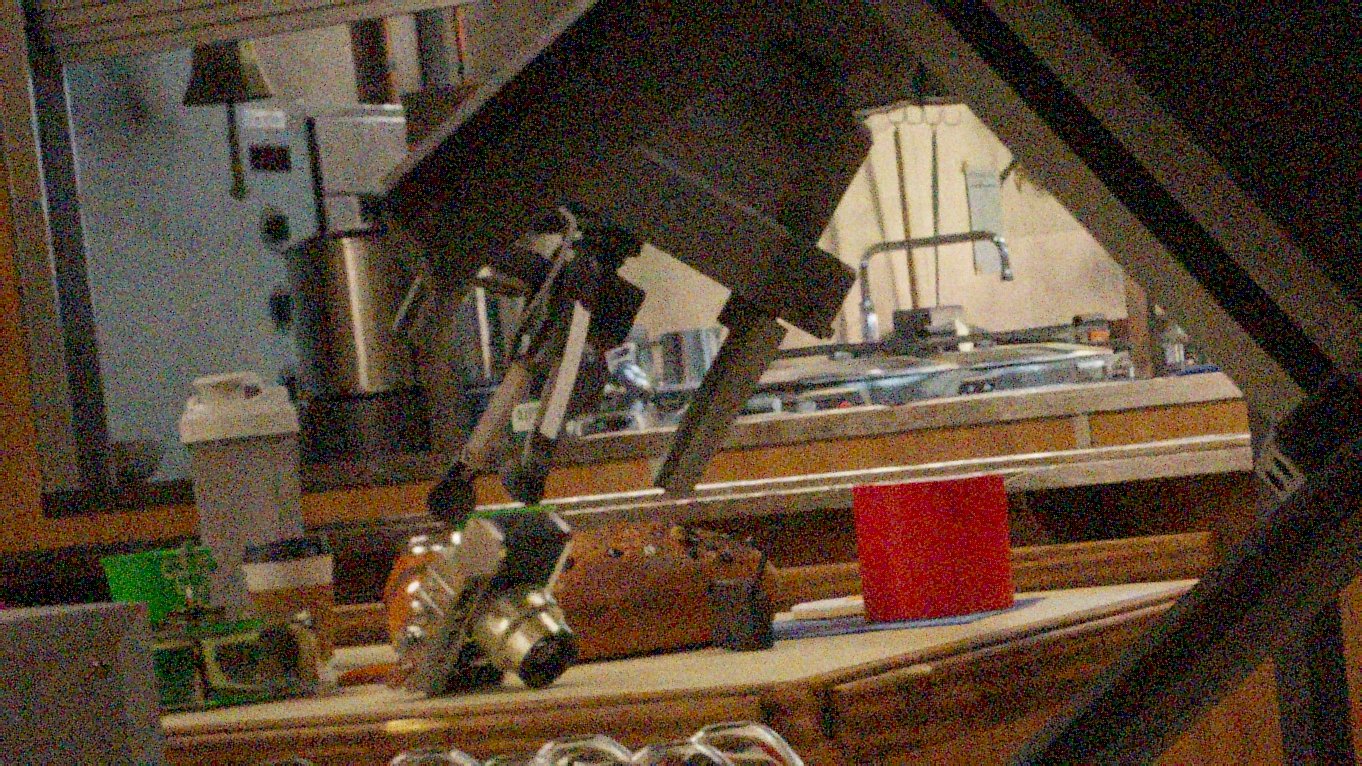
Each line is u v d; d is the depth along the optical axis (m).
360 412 5.617
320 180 6.716
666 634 2.902
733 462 5.193
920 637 2.804
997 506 3.012
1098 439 4.999
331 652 2.995
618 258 3.230
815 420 5.133
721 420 1.202
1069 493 4.860
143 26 5.530
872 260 10.523
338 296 5.622
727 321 1.199
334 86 8.285
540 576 2.694
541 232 3.272
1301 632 2.730
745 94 1.181
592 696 2.555
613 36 0.416
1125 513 4.996
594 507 4.915
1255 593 0.410
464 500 3.249
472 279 1.224
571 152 0.426
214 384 3.178
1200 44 0.407
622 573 2.895
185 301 6.183
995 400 5.036
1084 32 0.408
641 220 1.181
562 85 0.416
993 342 9.698
